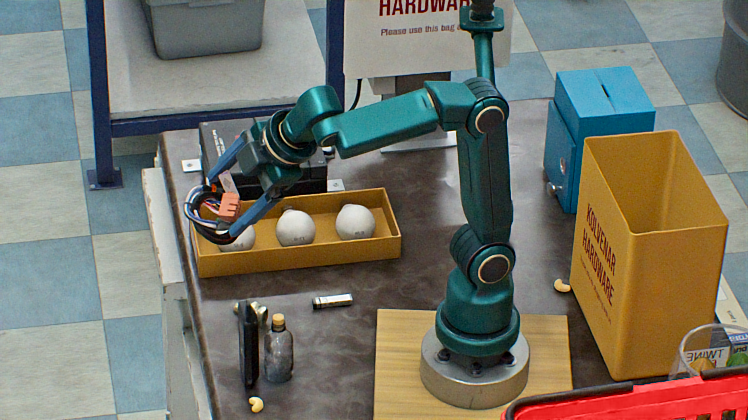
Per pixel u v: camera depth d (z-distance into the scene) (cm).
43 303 418.8
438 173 310.8
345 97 487.5
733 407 240.0
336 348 275.6
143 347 408.1
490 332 260.1
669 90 494.7
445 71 310.6
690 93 493.9
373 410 265.4
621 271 263.2
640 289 262.7
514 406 231.3
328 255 289.9
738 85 483.6
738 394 239.3
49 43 504.5
